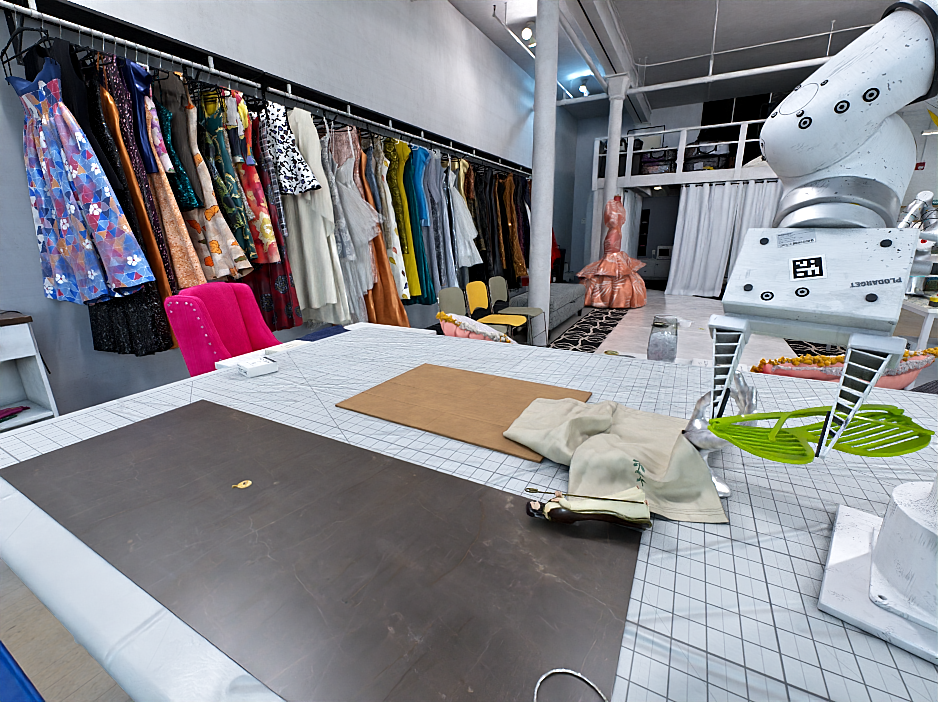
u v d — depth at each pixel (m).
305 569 0.404
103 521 0.477
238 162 2.731
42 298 2.264
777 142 0.321
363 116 3.998
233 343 2.248
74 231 1.996
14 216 2.131
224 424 0.722
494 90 6.655
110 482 0.554
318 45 3.640
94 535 0.454
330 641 0.331
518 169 7.545
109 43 2.383
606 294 6.757
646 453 0.570
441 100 5.391
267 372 0.991
